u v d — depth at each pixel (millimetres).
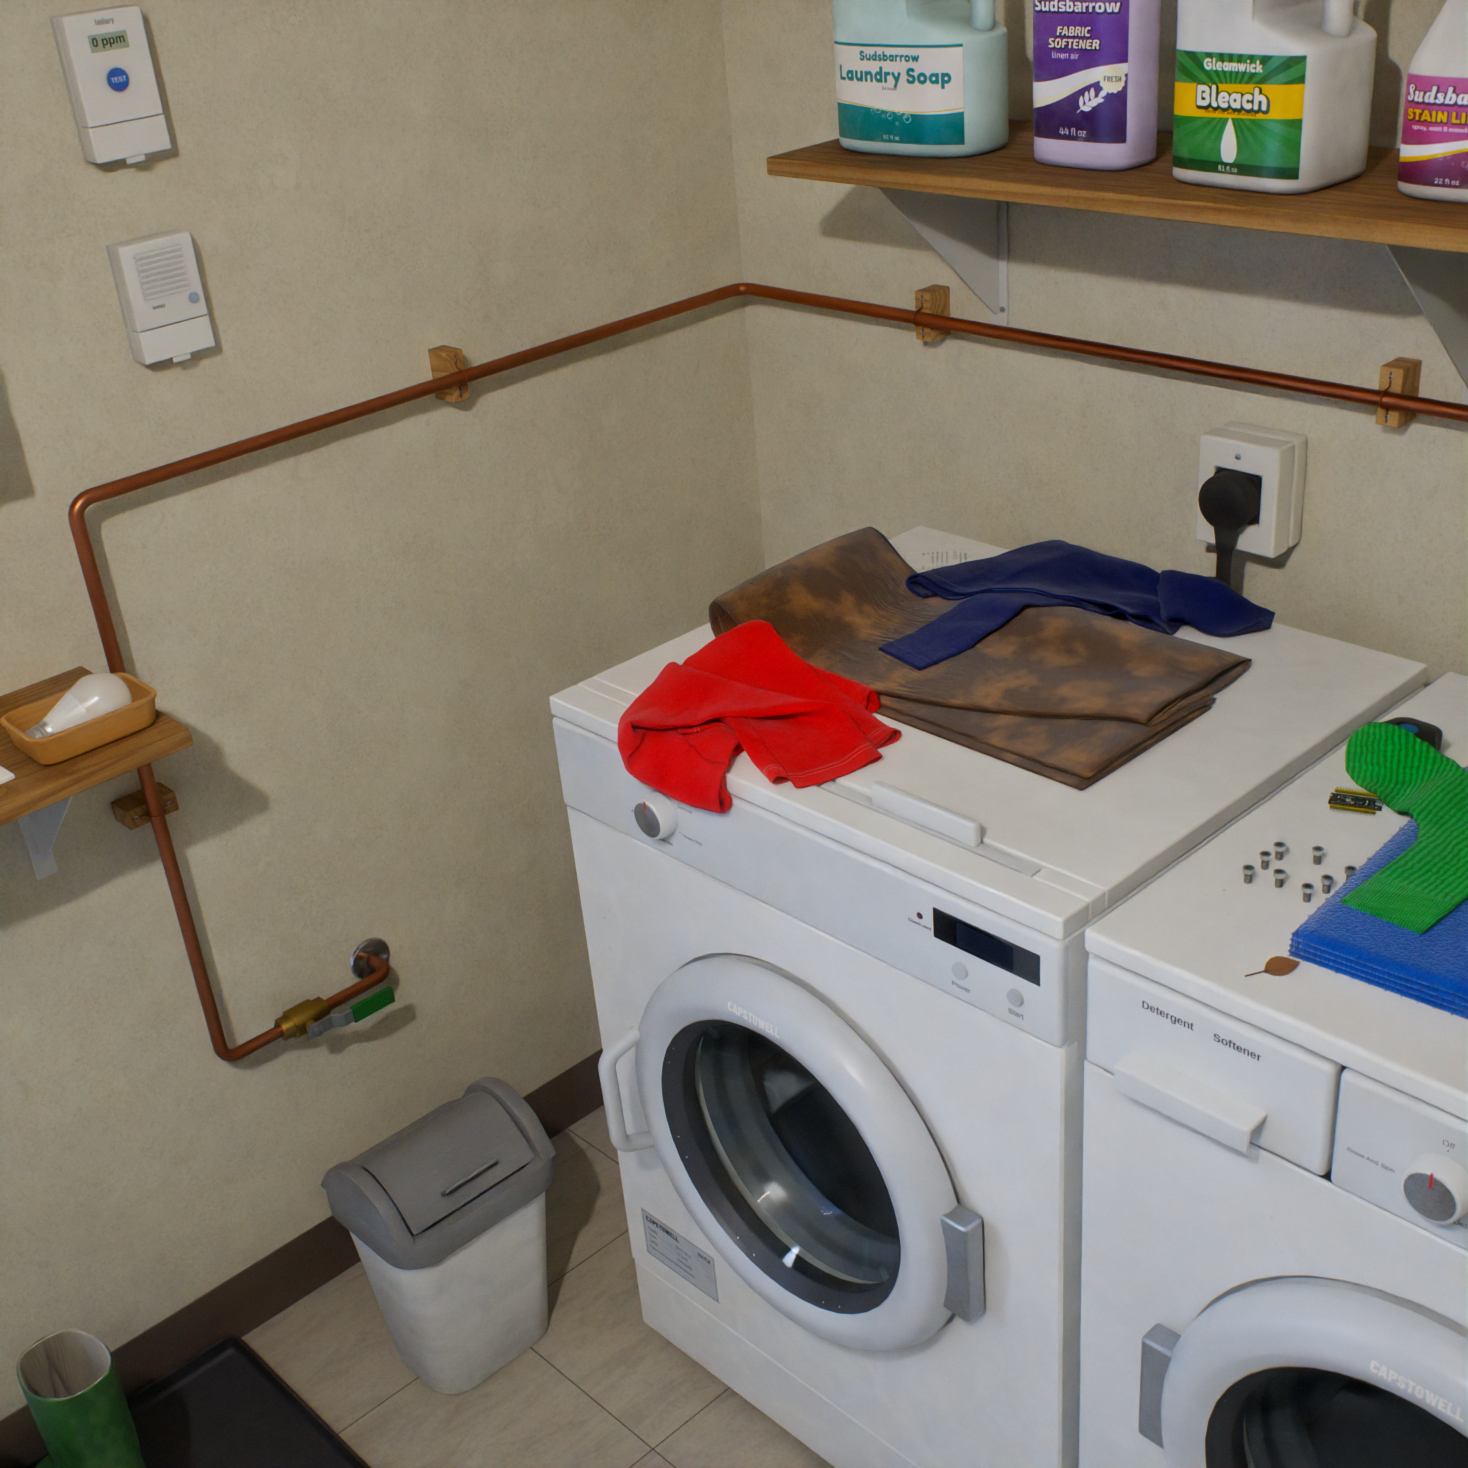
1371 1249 1343
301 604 2107
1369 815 1546
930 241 2007
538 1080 2627
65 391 1838
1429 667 1899
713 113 2311
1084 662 1804
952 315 2188
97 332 1843
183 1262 2279
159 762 2041
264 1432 2231
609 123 2204
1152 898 1463
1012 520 2246
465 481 2216
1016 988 1517
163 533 1960
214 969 2177
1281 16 1537
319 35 1912
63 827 1983
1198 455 2007
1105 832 1558
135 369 1882
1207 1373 1462
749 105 2298
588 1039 2675
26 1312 2140
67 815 1982
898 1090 1686
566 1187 2583
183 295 1862
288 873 2210
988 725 1734
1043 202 1698
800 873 1679
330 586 2127
